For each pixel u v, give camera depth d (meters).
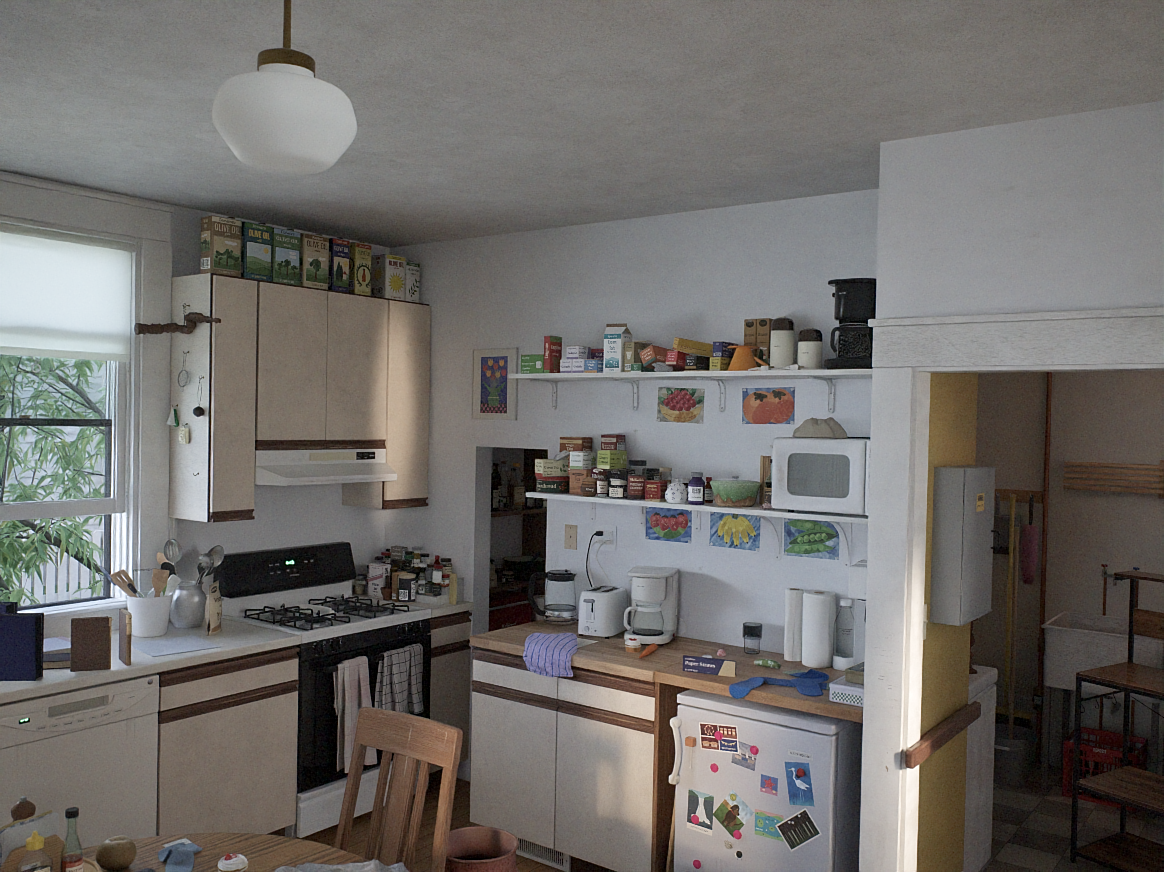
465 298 5.167
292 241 4.657
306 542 5.111
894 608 3.218
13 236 3.963
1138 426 5.354
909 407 3.187
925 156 3.172
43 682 3.456
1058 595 5.589
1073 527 5.543
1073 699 5.546
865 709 3.276
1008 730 5.348
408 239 5.225
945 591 3.388
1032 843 4.539
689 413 4.385
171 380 4.473
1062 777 5.410
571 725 4.038
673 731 3.677
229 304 4.343
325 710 4.393
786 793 3.461
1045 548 5.590
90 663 3.624
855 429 3.945
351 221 4.772
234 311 4.364
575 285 4.750
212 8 2.289
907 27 2.314
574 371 4.402
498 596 5.997
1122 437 5.399
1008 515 5.710
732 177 3.762
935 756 3.514
